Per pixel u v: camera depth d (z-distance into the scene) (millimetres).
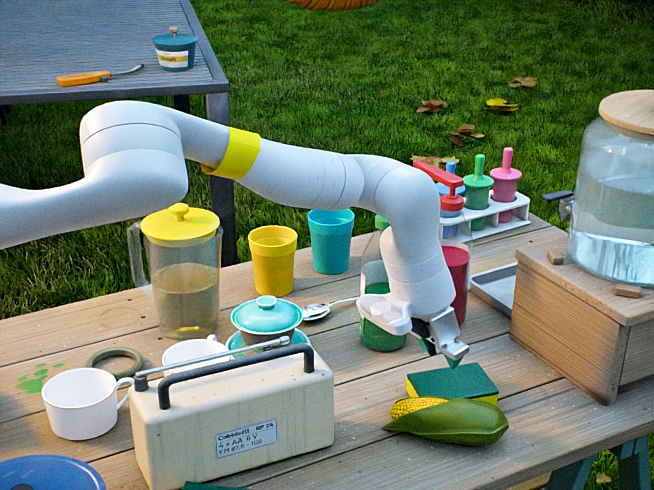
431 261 1154
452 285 1195
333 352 1410
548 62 5161
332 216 1630
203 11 6052
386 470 1183
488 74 4978
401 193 1080
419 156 4000
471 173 3868
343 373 1364
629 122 1200
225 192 2754
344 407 1294
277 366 1166
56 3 3343
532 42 5479
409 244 1127
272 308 1368
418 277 1158
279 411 1147
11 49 2845
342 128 4245
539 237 1747
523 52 5380
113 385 1255
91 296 2916
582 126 4352
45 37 2967
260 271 1527
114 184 894
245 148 994
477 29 5730
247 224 3367
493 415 1198
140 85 2562
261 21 5943
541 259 1351
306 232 3380
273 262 1511
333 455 1210
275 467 1186
